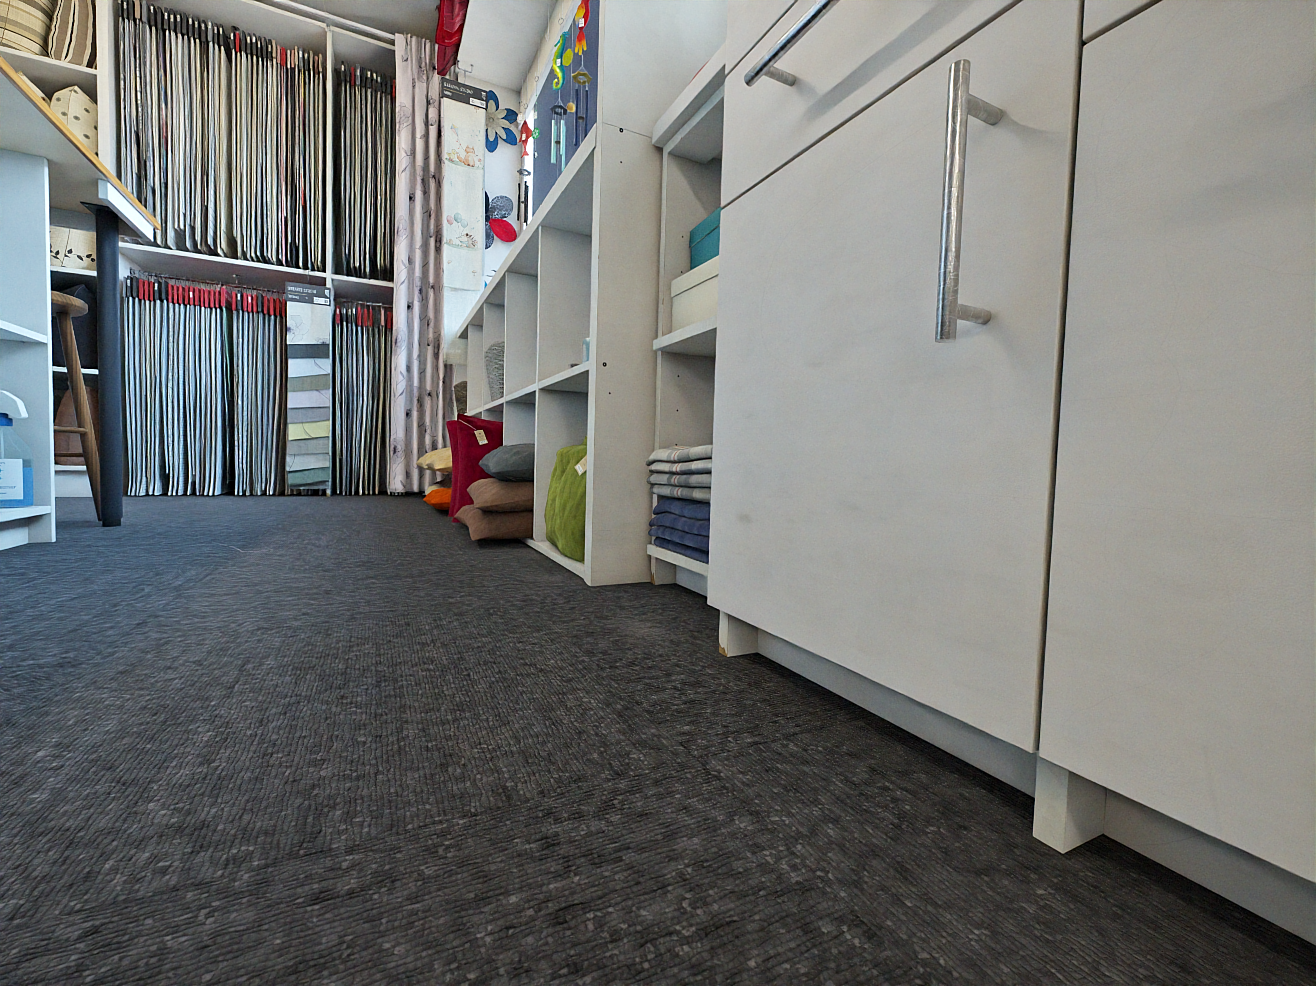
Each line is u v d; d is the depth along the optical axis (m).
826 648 0.496
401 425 2.823
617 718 0.505
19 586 0.903
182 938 0.266
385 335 3.229
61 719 0.473
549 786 0.398
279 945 0.264
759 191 0.586
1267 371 0.251
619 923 0.282
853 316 0.470
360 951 0.262
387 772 0.409
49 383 1.297
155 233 2.734
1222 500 0.264
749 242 0.602
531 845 0.337
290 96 2.749
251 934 0.269
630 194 1.016
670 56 1.036
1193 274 0.274
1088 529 0.314
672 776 0.415
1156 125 0.288
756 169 0.591
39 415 1.291
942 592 0.395
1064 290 0.330
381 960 0.258
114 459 1.580
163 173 2.535
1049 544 0.337
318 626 0.743
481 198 2.724
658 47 1.024
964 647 0.380
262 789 0.384
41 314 1.284
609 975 0.254
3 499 1.225
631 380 1.036
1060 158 0.328
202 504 2.272
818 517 0.506
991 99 0.365
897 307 0.430
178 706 0.503
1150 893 0.313
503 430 1.757
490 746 0.450
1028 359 0.343
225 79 2.641
